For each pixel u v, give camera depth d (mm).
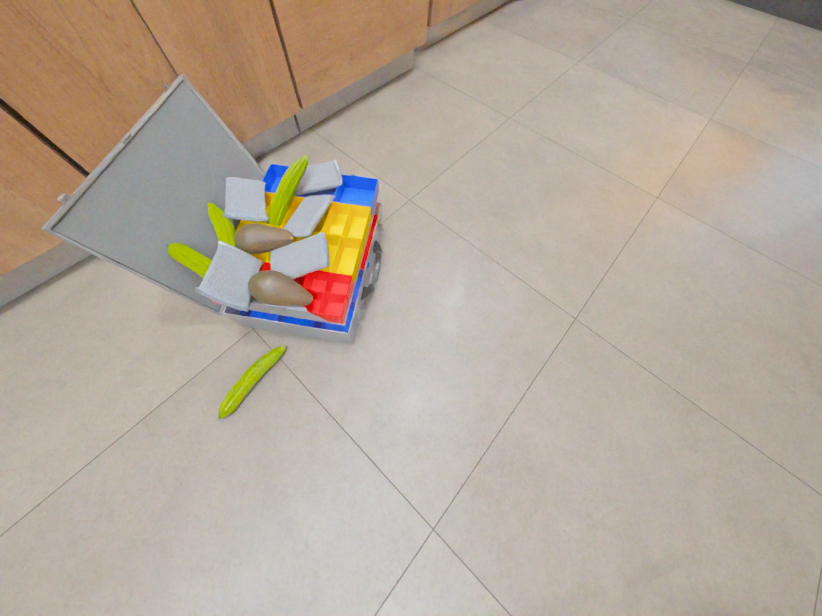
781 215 910
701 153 1031
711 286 786
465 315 725
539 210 887
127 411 604
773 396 661
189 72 642
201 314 703
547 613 489
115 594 482
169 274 532
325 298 567
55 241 650
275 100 821
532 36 1368
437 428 609
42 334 669
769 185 969
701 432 622
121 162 461
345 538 524
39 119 525
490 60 1261
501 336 703
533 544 529
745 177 983
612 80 1222
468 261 796
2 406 601
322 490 554
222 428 596
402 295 744
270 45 726
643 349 700
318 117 1027
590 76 1230
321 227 667
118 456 568
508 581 505
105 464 562
